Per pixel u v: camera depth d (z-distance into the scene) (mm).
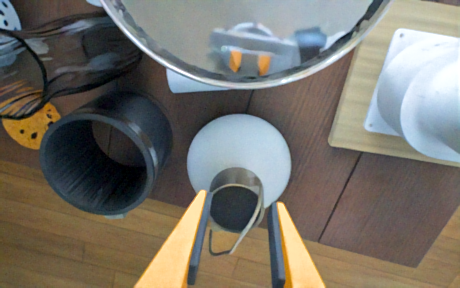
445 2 374
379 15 178
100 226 1478
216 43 202
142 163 479
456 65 314
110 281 1616
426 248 517
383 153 437
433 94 318
